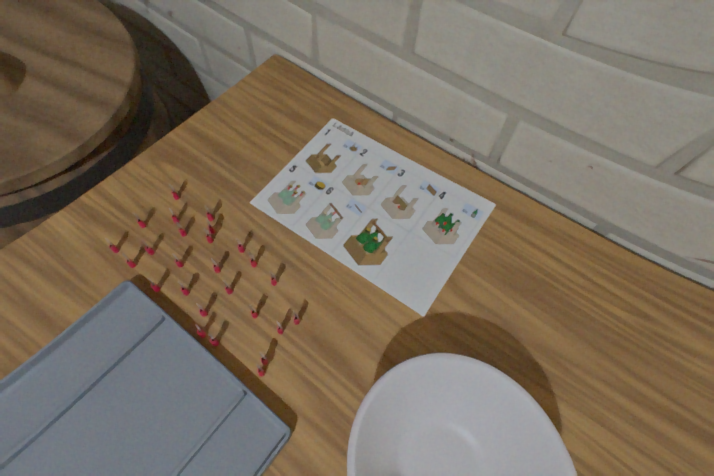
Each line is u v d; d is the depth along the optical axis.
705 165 0.336
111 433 0.331
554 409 0.342
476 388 0.309
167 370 0.353
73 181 0.546
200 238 0.418
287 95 0.517
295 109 0.506
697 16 0.285
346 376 0.353
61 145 0.514
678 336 0.373
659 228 0.392
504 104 0.403
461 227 0.424
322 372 0.354
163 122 0.682
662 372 0.358
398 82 0.465
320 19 0.477
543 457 0.283
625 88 0.329
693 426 0.341
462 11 0.365
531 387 0.350
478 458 0.317
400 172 0.458
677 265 0.412
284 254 0.409
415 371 0.303
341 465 0.322
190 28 0.680
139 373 0.352
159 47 0.804
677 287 0.394
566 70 0.345
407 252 0.410
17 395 0.347
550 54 0.344
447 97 0.437
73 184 0.548
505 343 0.367
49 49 0.594
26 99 0.549
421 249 0.411
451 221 0.427
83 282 0.395
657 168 0.358
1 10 0.624
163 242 0.416
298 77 0.533
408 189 0.447
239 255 0.409
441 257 0.407
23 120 0.532
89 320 0.372
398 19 0.412
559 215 0.431
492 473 0.309
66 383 0.349
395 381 0.299
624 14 0.300
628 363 0.361
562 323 0.376
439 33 0.393
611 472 0.324
